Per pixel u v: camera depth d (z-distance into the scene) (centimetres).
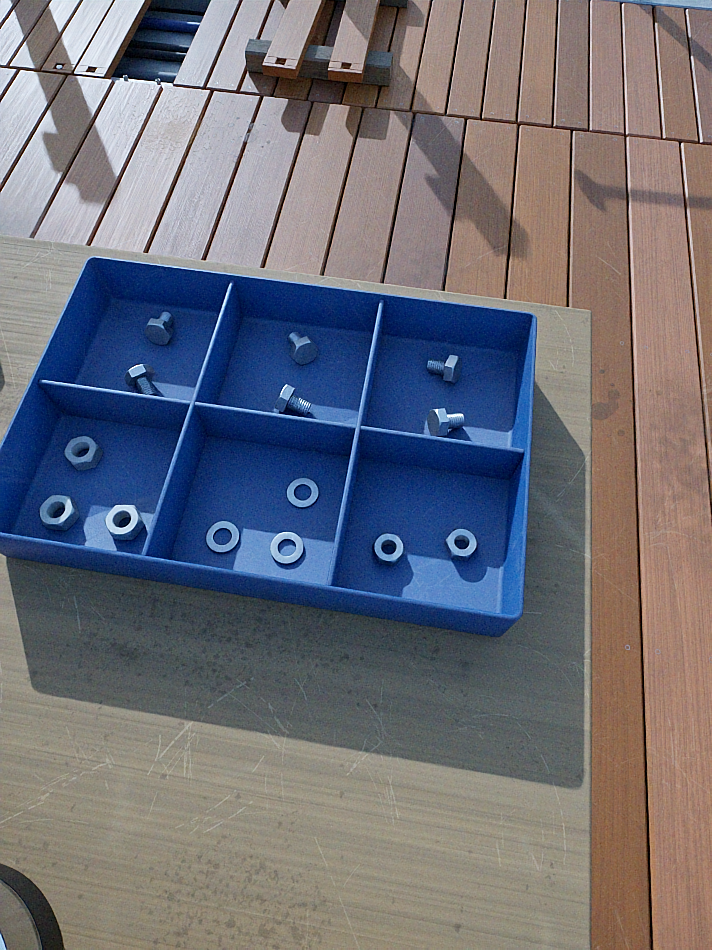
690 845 100.9
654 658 113.6
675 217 161.3
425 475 40.0
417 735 33.7
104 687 34.7
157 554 35.3
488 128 176.1
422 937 29.9
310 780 32.8
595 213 161.8
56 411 41.1
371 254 155.6
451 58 189.8
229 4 201.6
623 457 131.3
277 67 173.6
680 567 121.0
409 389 42.8
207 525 38.5
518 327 41.6
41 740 33.6
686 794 104.1
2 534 33.8
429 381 43.1
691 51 192.1
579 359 44.4
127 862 31.2
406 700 34.5
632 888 98.4
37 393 38.7
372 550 37.8
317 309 43.3
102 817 32.0
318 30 195.7
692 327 146.0
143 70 201.0
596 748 107.1
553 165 169.7
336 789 32.6
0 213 161.2
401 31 195.7
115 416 40.8
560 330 45.5
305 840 31.6
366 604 33.8
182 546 37.9
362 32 180.5
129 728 33.8
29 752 33.3
